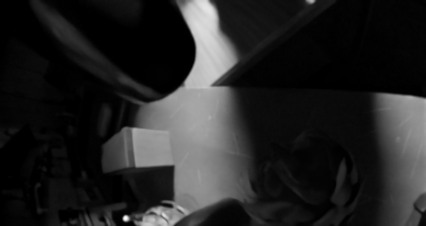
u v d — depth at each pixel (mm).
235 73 289
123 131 225
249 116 207
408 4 341
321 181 78
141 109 382
